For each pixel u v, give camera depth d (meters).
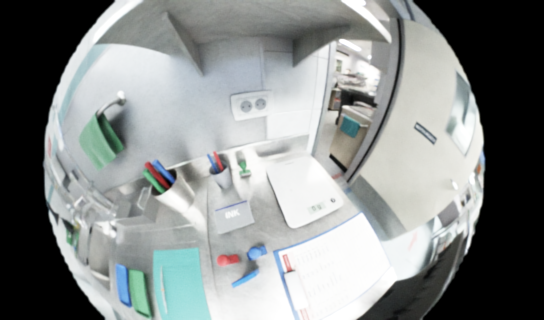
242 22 0.104
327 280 0.163
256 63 0.239
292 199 0.323
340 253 0.205
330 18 0.067
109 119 0.141
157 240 0.234
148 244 0.214
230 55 0.206
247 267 0.210
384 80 0.558
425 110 0.244
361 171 1.079
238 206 0.320
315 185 0.352
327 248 0.222
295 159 0.451
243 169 0.398
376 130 0.805
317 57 0.255
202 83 0.233
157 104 0.214
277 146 0.445
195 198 0.361
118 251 0.142
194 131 0.314
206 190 0.379
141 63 0.117
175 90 0.215
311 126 0.450
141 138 0.246
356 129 1.051
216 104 0.285
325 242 0.234
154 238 0.236
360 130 1.073
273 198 0.352
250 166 0.466
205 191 0.376
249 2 0.051
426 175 0.338
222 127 0.340
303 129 0.448
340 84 3.510
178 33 0.062
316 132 0.483
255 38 0.188
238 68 0.237
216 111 0.299
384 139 0.717
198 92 0.245
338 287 0.142
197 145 0.349
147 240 0.224
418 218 0.379
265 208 0.328
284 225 0.286
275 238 0.262
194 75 0.211
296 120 0.408
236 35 0.159
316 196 0.322
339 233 0.244
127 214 0.278
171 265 0.186
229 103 0.296
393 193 0.694
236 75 0.248
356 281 0.137
